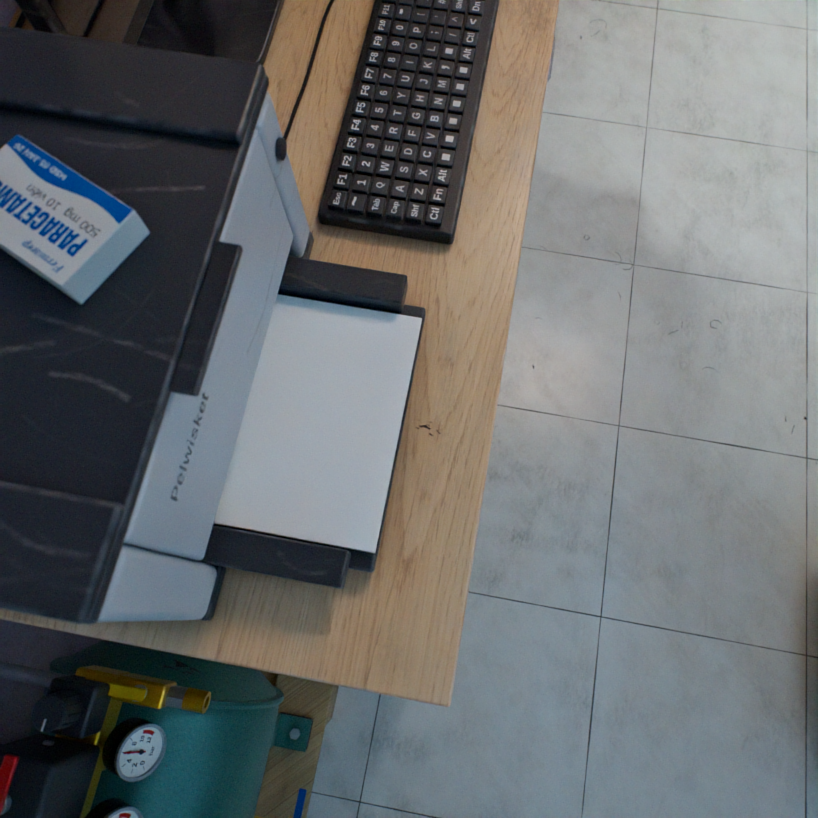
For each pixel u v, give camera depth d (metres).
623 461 1.316
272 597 0.514
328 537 0.500
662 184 1.519
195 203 0.388
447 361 0.575
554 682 1.190
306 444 0.523
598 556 1.259
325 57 0.680
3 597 0.312
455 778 1.143
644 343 1.396
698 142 1.555
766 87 1.605
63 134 0.404
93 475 0.338
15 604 0.311
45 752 0.571
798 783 1.138
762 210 1.497
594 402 1.355
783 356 1.386
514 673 1.195
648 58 1.634
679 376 1.372
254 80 0.407
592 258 1.459
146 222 0.384
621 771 1.145
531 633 1.216
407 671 0.497
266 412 0.531
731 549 1.262
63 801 0.568
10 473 0.338
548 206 1.501
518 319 1.414
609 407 1.352
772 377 1.371
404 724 1.169
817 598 1.234
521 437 1.332
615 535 1.271
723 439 1.330
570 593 1.238
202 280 0.375
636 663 1.199
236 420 0.474
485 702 1.180
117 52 0.413
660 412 1.348
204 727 0.734
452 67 0.646
